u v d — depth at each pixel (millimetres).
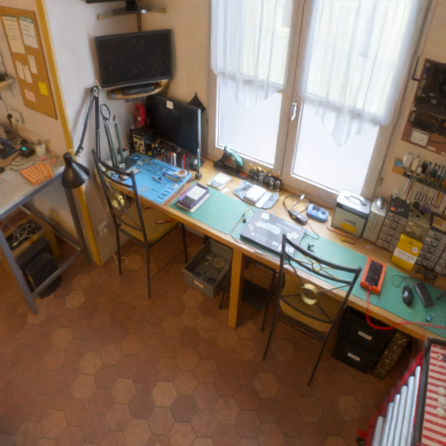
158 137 2575
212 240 2833
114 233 2793
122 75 2134
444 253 1761
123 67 2107
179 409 1957
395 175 1851
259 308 2257
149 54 2127
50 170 2106
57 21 1714
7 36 1905
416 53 1488
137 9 1919
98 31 1986
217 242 2817
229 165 2482
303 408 1992
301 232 1969
